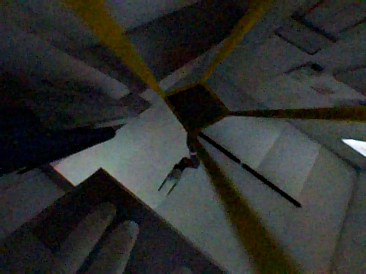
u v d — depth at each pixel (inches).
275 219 80.80
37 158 16.86
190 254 20.70
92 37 23.33
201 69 115.97
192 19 32.15
